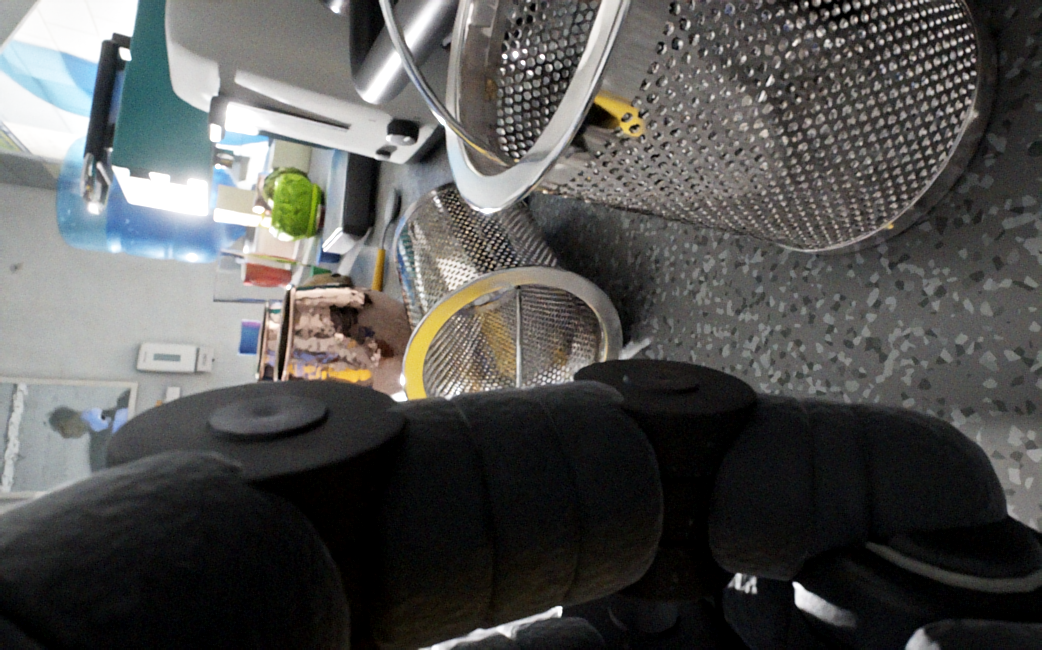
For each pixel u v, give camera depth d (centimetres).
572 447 5.8
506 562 5.2
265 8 37.4
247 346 132.2
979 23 13.4
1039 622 5.1
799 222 14.1
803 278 17.4
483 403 5.9
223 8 36.6
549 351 30.0
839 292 16.4
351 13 32.1
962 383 13.4
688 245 21.9
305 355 41.4
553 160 10.0
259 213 135.0
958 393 13.5
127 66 58.2
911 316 14.6
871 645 5.6
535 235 25.6
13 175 209.9
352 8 32.0
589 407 6.2
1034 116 12.8
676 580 6.5
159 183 61.4
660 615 7.6
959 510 5.9
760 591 7.0
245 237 154.7
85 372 227.3
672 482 6.3
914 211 14.3
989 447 12.8
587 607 7.8
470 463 5.3
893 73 11.9
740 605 7.2
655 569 6.4
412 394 22.4
